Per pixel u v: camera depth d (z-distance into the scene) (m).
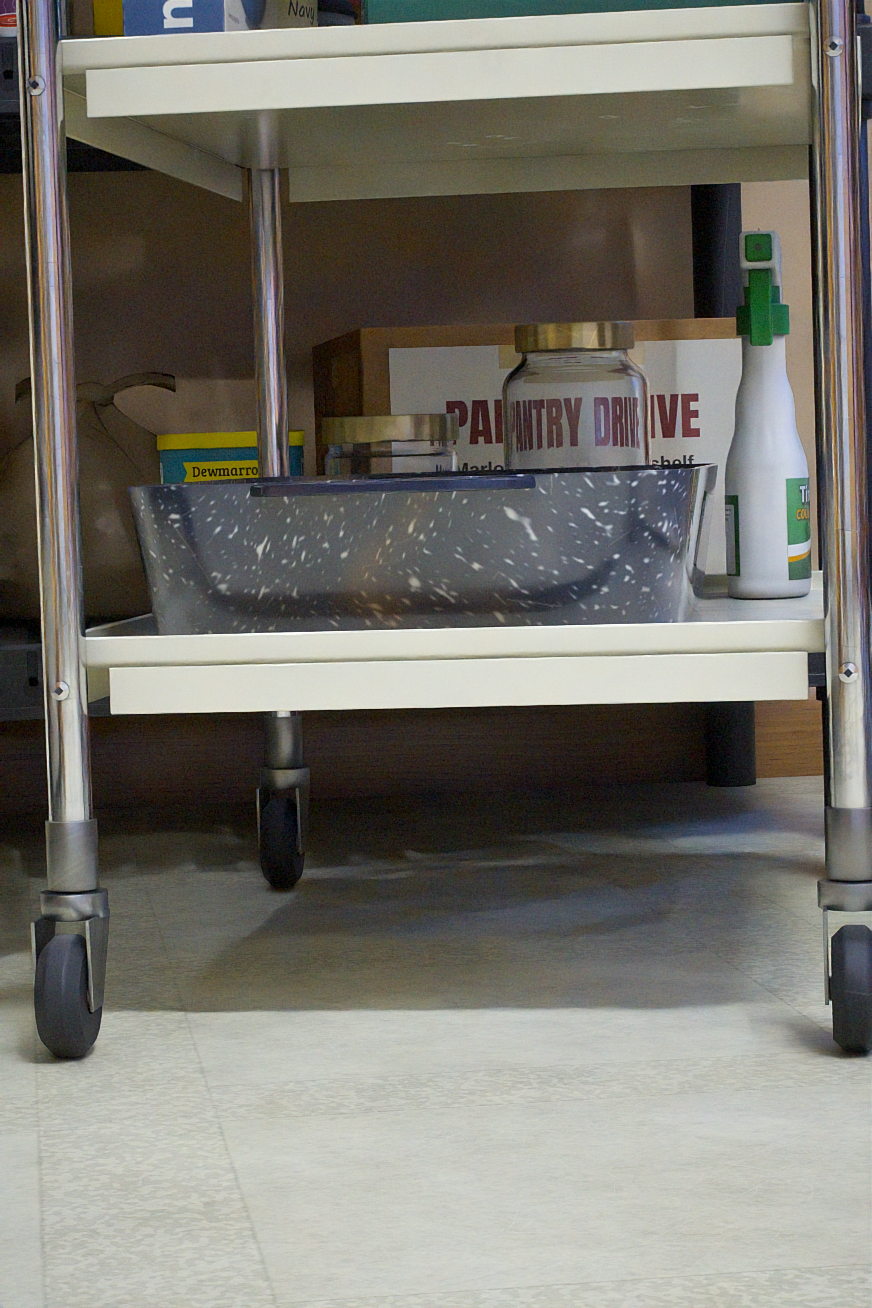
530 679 1.527
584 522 1.545
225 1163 1.297
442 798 2.629
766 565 1.945
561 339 1.983
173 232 2.624
